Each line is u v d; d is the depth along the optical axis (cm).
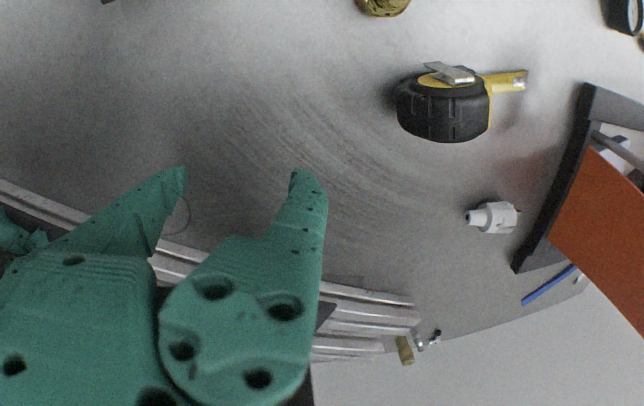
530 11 18.0
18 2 13.0
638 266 16.6
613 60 20.2
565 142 26.0
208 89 20.3
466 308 42.1
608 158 25.3
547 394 34.7
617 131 25.8
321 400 40.6
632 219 17.8
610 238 20.7
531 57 20.5
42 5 13.9
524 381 38.3
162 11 16.6
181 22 17.3
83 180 22.9
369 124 23.2
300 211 8.0
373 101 22.2
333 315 30.5
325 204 8.7
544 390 35.6
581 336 42.8
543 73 21.3
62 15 14.9
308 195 8.8
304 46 19.4
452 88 15.9
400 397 40.2
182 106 20.7
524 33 19.2
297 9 17.9
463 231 31.5
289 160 24.3
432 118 16.8
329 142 23.8
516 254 35.1
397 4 14.6
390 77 21.2
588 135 23.0
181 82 19.7
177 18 17.1
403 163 25.6
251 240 5.2
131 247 7.0
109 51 17.4
